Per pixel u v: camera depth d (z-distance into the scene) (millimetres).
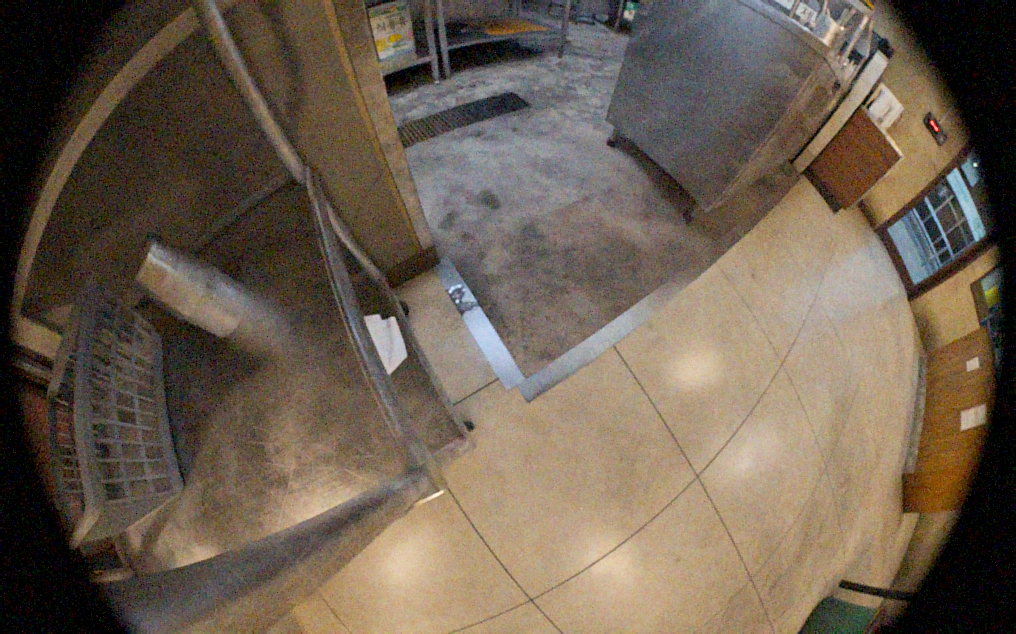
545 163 1039
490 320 796
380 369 231
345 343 236
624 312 816
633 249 900
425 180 991
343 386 222
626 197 990
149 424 169
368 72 296
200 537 135
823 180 1146
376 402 218
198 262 176
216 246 277
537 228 916
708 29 408
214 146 223
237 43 136
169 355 214
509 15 1500
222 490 168
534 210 944
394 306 569
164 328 227
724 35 384
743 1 256
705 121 637
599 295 833
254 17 123
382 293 601
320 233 254
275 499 176
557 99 1254
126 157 106
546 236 905
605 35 1931
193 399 199
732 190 747
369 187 489
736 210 1022
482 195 964
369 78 306
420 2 1138
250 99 172
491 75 1357
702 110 620
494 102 1218
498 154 1052
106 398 147
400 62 1095
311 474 190
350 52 253
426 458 206
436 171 1010
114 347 117
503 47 1584
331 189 437
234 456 185
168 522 126
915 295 856
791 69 294
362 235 584
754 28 296
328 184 424
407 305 749
